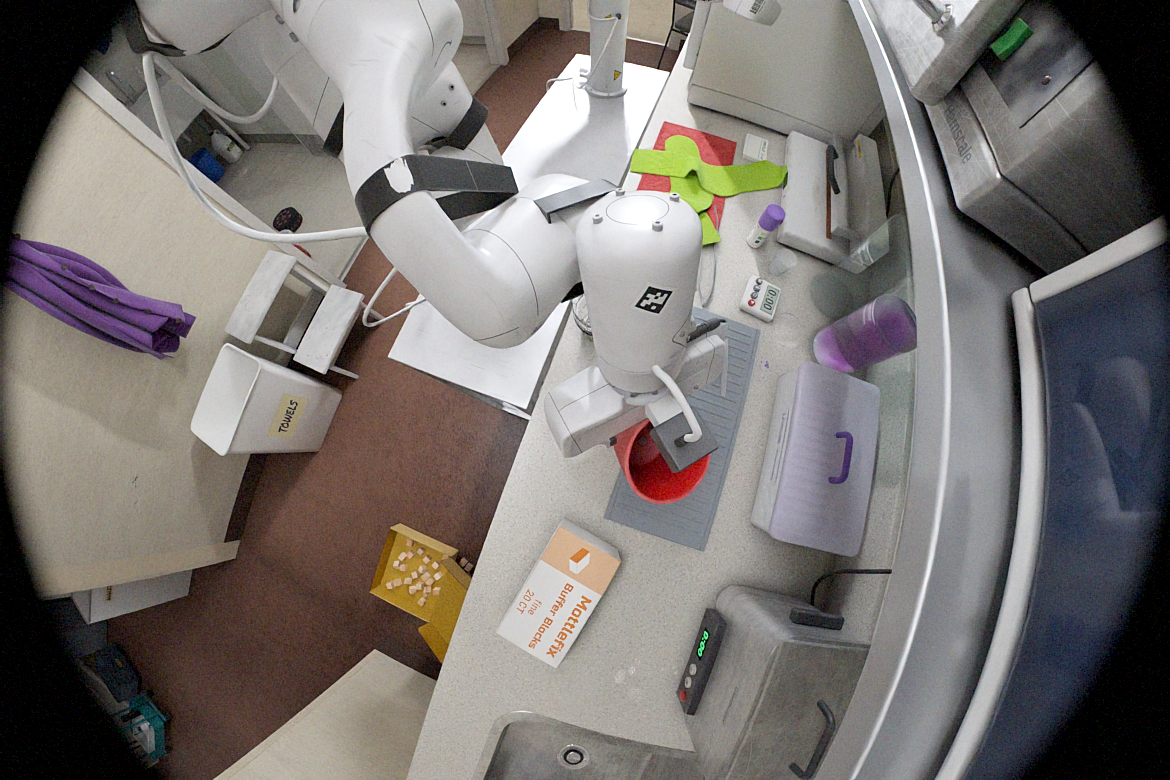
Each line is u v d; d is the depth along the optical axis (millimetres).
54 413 418
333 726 642
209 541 1050
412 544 1245
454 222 345
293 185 1787
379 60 106
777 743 242
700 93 656
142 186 548
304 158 1855
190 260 790
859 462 412
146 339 622
